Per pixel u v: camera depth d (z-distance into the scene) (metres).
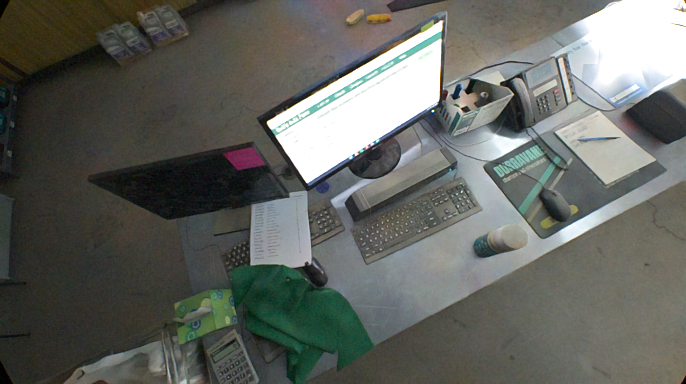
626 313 1.529
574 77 1.011
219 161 0.652
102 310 1.899
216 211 0.964
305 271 0.834
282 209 0.929
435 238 0.851
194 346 0.838
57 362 1.802
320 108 0.672
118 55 2.784
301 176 0.797
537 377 1.468
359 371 1.576
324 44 2.630
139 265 1.993
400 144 0.991
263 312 0.793
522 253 0.803
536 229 0.820
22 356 1.844
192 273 0.902
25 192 2.390
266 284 0.813
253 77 2.578
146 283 1.934
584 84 0.994
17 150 2.601
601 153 0.879
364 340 0.765
